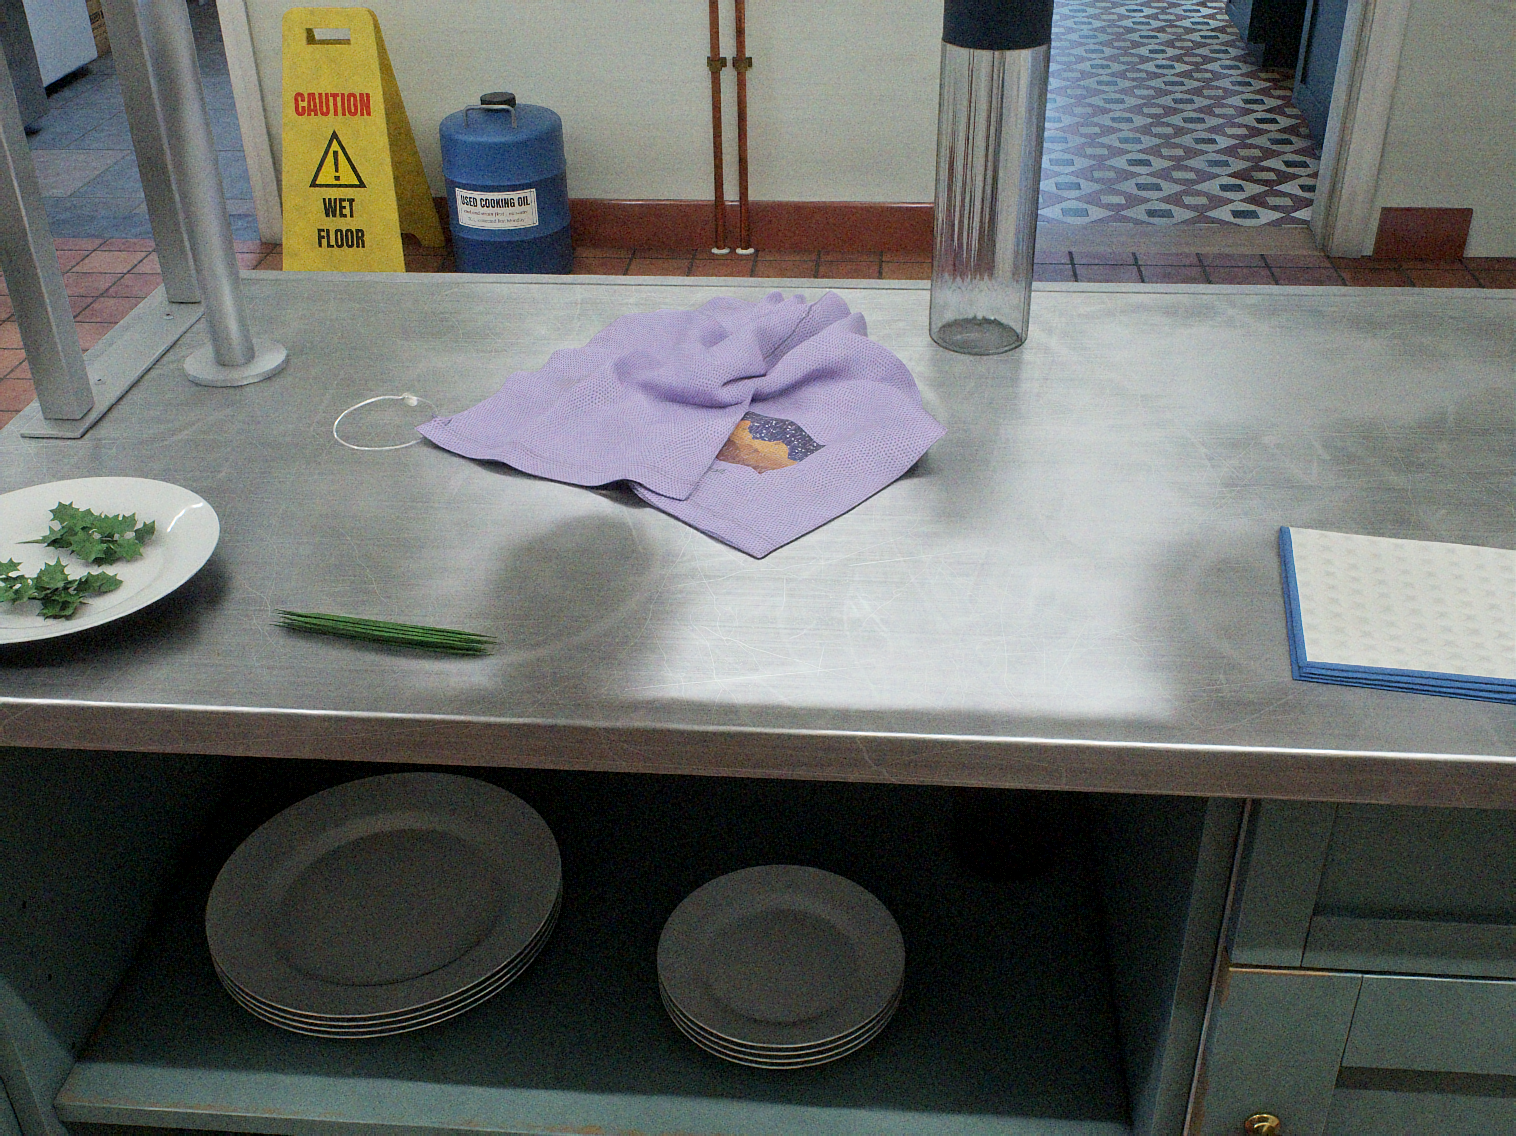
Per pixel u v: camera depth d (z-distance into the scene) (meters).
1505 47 3.491
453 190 3.580
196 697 0.759
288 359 1.102
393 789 1.236
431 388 1.057
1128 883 1.046
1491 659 0.753
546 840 1.178
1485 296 1.160
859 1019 1.031
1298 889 0.802
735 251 3.866
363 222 3.591
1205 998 0.875
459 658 0.783
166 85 0.980
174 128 0.994
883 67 3.634
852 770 0.737
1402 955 0.819
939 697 0.748
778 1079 1.038
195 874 1.217
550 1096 1.029
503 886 1.159
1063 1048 1.055
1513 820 0.767
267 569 0.860
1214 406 1.011
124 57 1.091
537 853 1.170
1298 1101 0.883
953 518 0.894
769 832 1.247
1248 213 4.034
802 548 0.868
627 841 1.241
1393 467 0.936
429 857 1.190
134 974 1.129
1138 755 0.717
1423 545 0.848
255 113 3.804
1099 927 1.151
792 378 1.006
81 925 1.065
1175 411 1.006
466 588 0.839
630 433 0.957
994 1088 1.028
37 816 1.005
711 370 0.993
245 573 0.857
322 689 0.763
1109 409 1.010
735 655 0.781
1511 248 3.723
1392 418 0.991
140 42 1.085
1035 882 1.192
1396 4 3.448
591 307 1.174
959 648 0.783
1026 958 1.126
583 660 0.780
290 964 1.092
